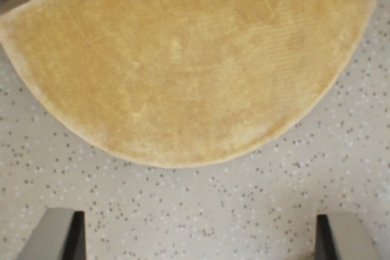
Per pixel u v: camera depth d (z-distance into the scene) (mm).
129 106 274
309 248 320
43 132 300
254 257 318
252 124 280
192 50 272
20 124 298
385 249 323
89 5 265
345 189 317
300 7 273
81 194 306
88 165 304
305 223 318
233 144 281
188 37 271
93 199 307
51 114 299
